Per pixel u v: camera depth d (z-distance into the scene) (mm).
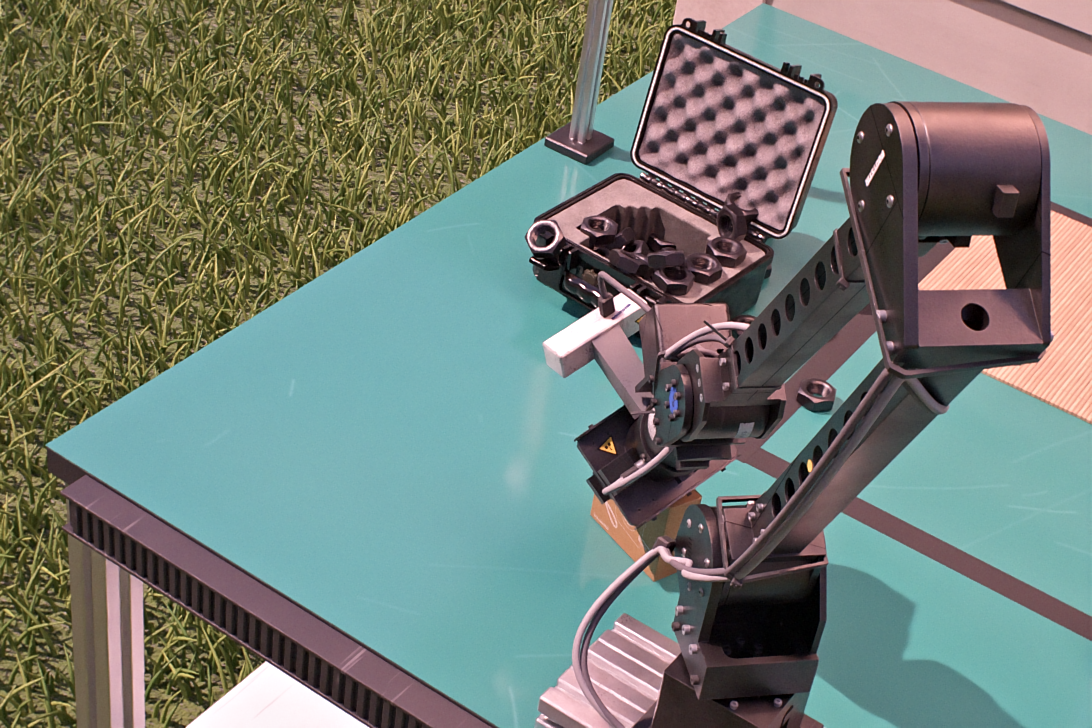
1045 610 1553
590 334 1430
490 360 1733
